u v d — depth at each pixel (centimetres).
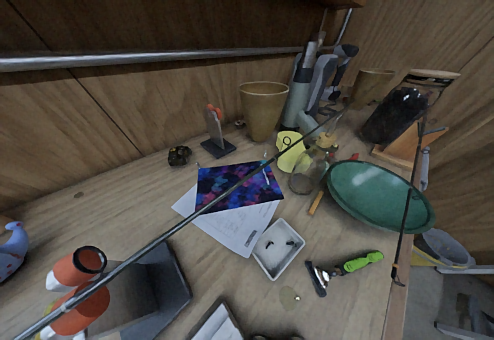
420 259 80.4
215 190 29.5
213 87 41.2
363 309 16.7
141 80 29.1
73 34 20.8
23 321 15.7
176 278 17.8
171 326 15.5
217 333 13.6
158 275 18.0
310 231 23.4
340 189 28.6
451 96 59.8
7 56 17.7
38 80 20.9
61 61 20.3
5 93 19.7
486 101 54.7
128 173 33.2
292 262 20.1
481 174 65.1
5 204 25.5
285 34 48.9
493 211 68.5
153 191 29.3
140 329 14.6
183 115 39.5
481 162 63.3
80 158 29.2
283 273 19.2
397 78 68.0
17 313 16.2
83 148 28.7
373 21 64.1
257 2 36.5
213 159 37.3
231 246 21.2
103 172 33.6
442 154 70.7
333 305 16.9
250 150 40.5
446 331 68.9
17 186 25.3
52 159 26.5
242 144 42.8
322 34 57.5
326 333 15.3
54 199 27.7
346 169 30.1
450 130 64.8
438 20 53.0
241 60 42.6
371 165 28.9
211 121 34.0
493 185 64.3
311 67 33.2
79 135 27.2
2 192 24.5
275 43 48.1
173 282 17.5
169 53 28.4
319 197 27.4
